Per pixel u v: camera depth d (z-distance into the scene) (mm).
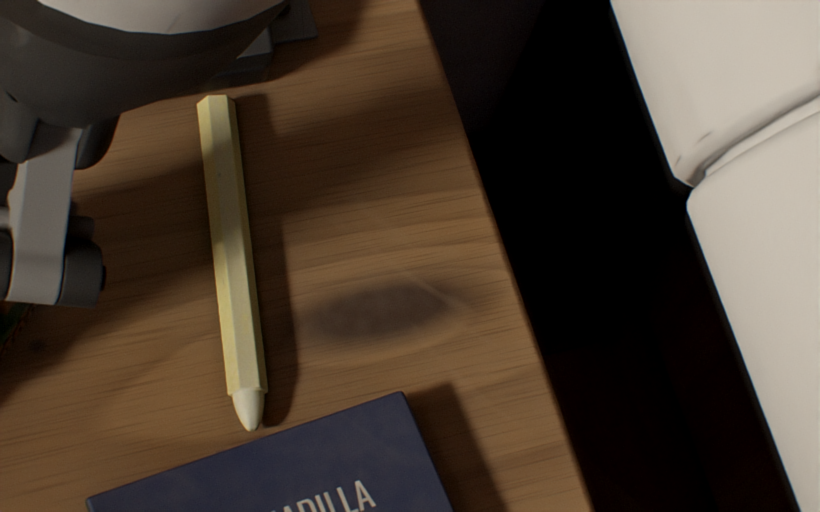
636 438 1531
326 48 634
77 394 565
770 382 108
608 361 1556
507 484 578
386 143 623
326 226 605
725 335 1413
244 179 607
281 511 546
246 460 550
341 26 639
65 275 328
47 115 312
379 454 559
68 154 327
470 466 579
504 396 591
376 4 646
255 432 570
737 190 103
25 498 548
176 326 580
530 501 577
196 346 579
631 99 1276
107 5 258
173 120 611
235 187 592
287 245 600
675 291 1489
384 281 600
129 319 579
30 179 325
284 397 577
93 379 568
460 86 1494
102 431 561
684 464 1529
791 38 95
